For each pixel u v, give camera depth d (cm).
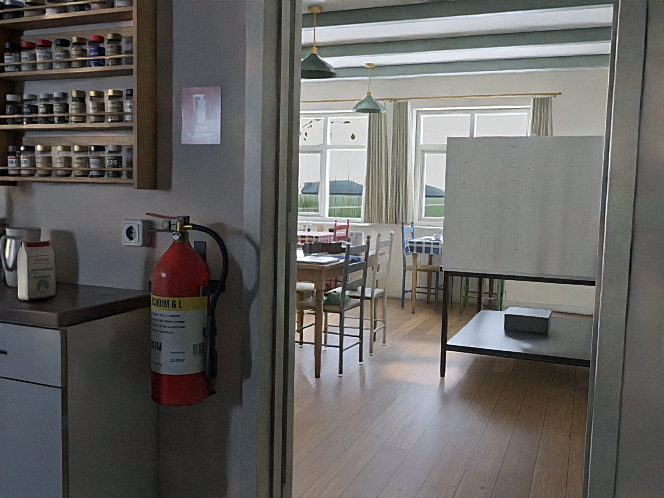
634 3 139.0
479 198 406.9
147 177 185.8
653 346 143.0
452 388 404.3
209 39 180.0
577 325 500.8
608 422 147.2
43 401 161.0
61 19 190.3
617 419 146.4
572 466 290.7
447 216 416.3
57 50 193.3
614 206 143.4
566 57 598.1
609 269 144.7
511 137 398.3
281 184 185.4
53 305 165.6
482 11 431.3
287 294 198.0
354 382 411.7
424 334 560.1
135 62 178.9
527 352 408.6
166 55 185.7
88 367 166.6
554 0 413.9
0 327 164.8
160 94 187.5
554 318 527.8
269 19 175.5
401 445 309.9
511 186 401.0
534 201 395.2
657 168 140.2
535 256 397.4
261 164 176.1
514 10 423.6
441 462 291.3
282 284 192.5
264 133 176.6
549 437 325.3
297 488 262.0
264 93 175.3
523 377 433.3
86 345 165.4
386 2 447.3
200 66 181.7
